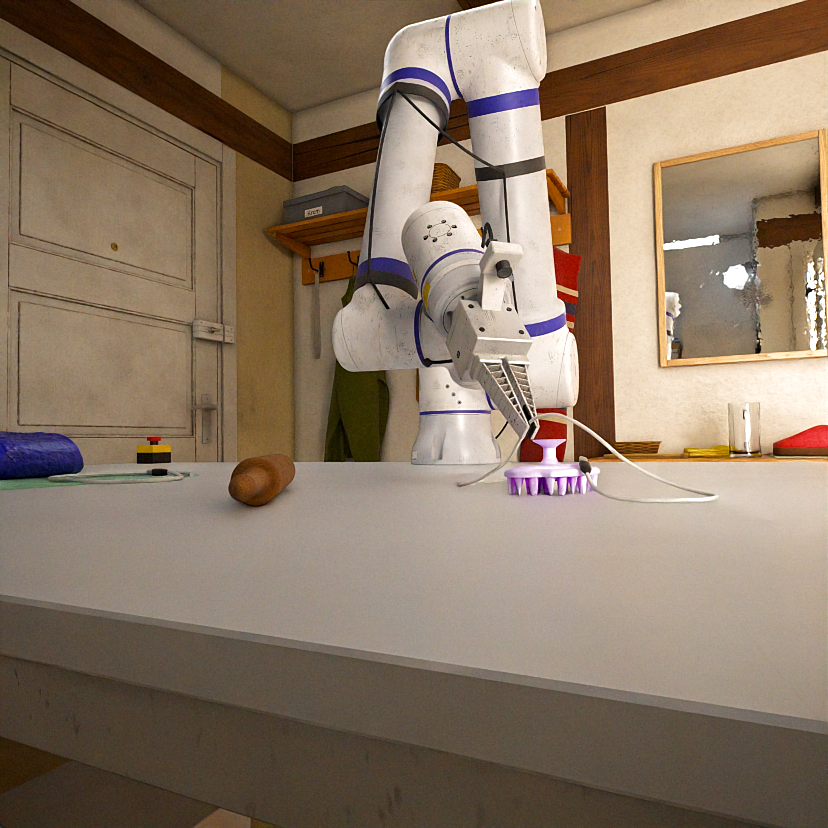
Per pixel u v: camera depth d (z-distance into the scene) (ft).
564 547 0.935
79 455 3.381
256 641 0.525
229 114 8.467
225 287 8.247
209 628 0.553
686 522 1.192
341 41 7.951
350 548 0.958
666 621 0.548
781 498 1.627
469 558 0.859
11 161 5.912
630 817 0.421
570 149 7.724
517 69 3.588
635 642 0.492
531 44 3.483
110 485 2.669
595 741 0.401
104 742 0.652
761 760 0.360
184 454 7.605
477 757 0.436
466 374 2.285
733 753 0.366
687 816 0.406
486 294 2.306
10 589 0.715
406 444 8.627
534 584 0.697
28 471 3.162
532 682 0.422
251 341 8.708
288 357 9.406
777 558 0.824
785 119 6.705
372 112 9.024
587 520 1.246
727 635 0.506
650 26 7.348
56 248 6.301
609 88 7.534
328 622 0.562
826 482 2.166
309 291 9.432
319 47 8.064
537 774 0.420
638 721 0.390
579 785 0.437
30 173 6.077
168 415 7.436
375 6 7.324
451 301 2.401
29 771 4.451
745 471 2.955
